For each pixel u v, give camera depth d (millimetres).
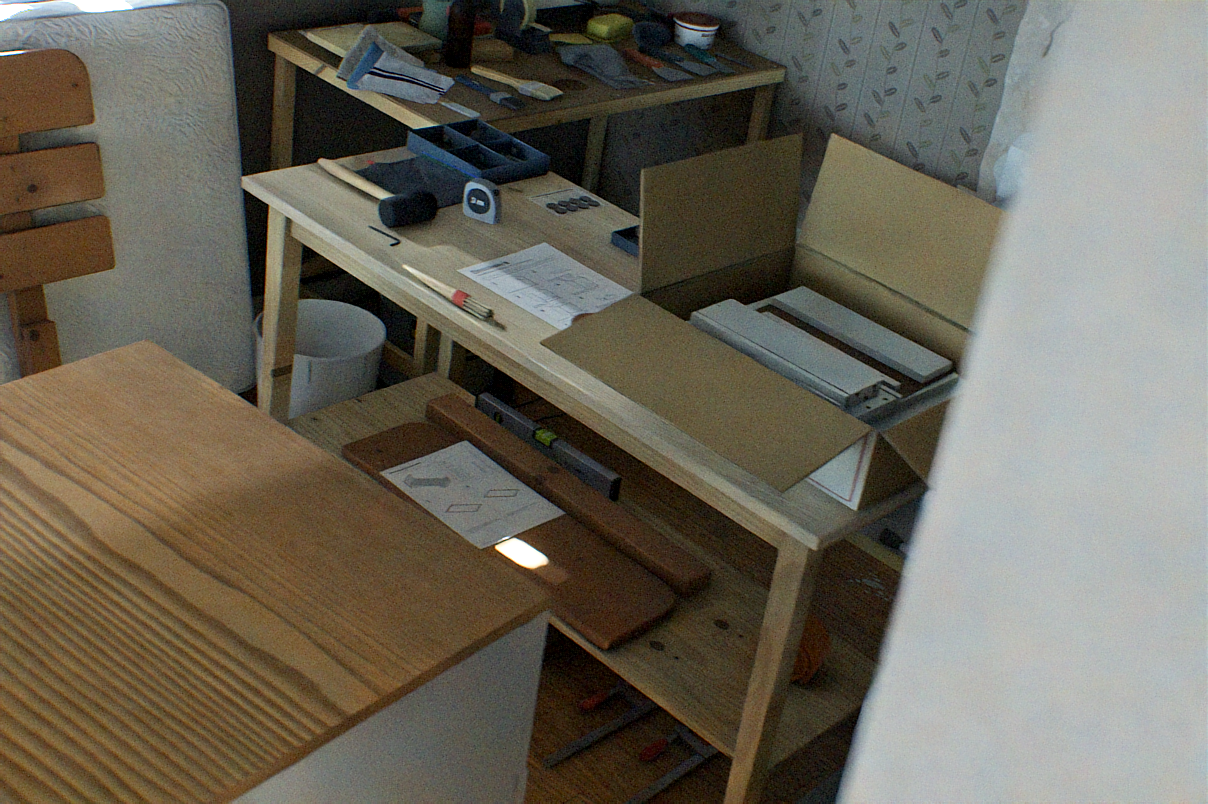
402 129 3969
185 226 3280
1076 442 446
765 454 2072
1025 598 472
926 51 3749
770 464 2055
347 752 1620
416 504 2895
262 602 1727
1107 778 469
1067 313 438
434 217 2791
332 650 1678
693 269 2469
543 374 2414
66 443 1924
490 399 3212
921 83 3781
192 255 3311
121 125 3113
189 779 1482
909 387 2392
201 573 1752
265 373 3003
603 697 2844
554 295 2626
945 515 484
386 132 3932
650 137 4411
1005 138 3669
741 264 2568
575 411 2464
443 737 1764
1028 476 460
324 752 1586
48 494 1828
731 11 4108
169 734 1528
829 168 2613
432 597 1788
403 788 1739
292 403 3290
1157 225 414
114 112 3094
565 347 2243
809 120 4031
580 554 2841
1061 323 440
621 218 2970
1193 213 406
